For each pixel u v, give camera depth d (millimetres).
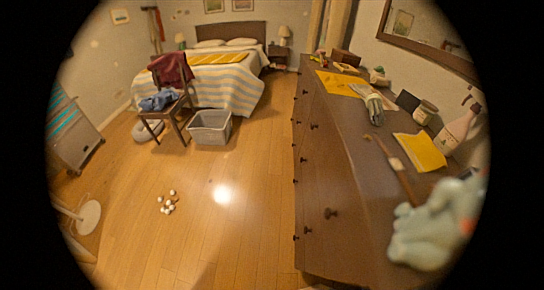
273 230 882
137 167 1169
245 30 2510
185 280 615
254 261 741
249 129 1592
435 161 246
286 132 1571
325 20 1700
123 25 1464
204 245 785
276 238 845
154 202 951
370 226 180
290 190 1094
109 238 675
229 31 2529
